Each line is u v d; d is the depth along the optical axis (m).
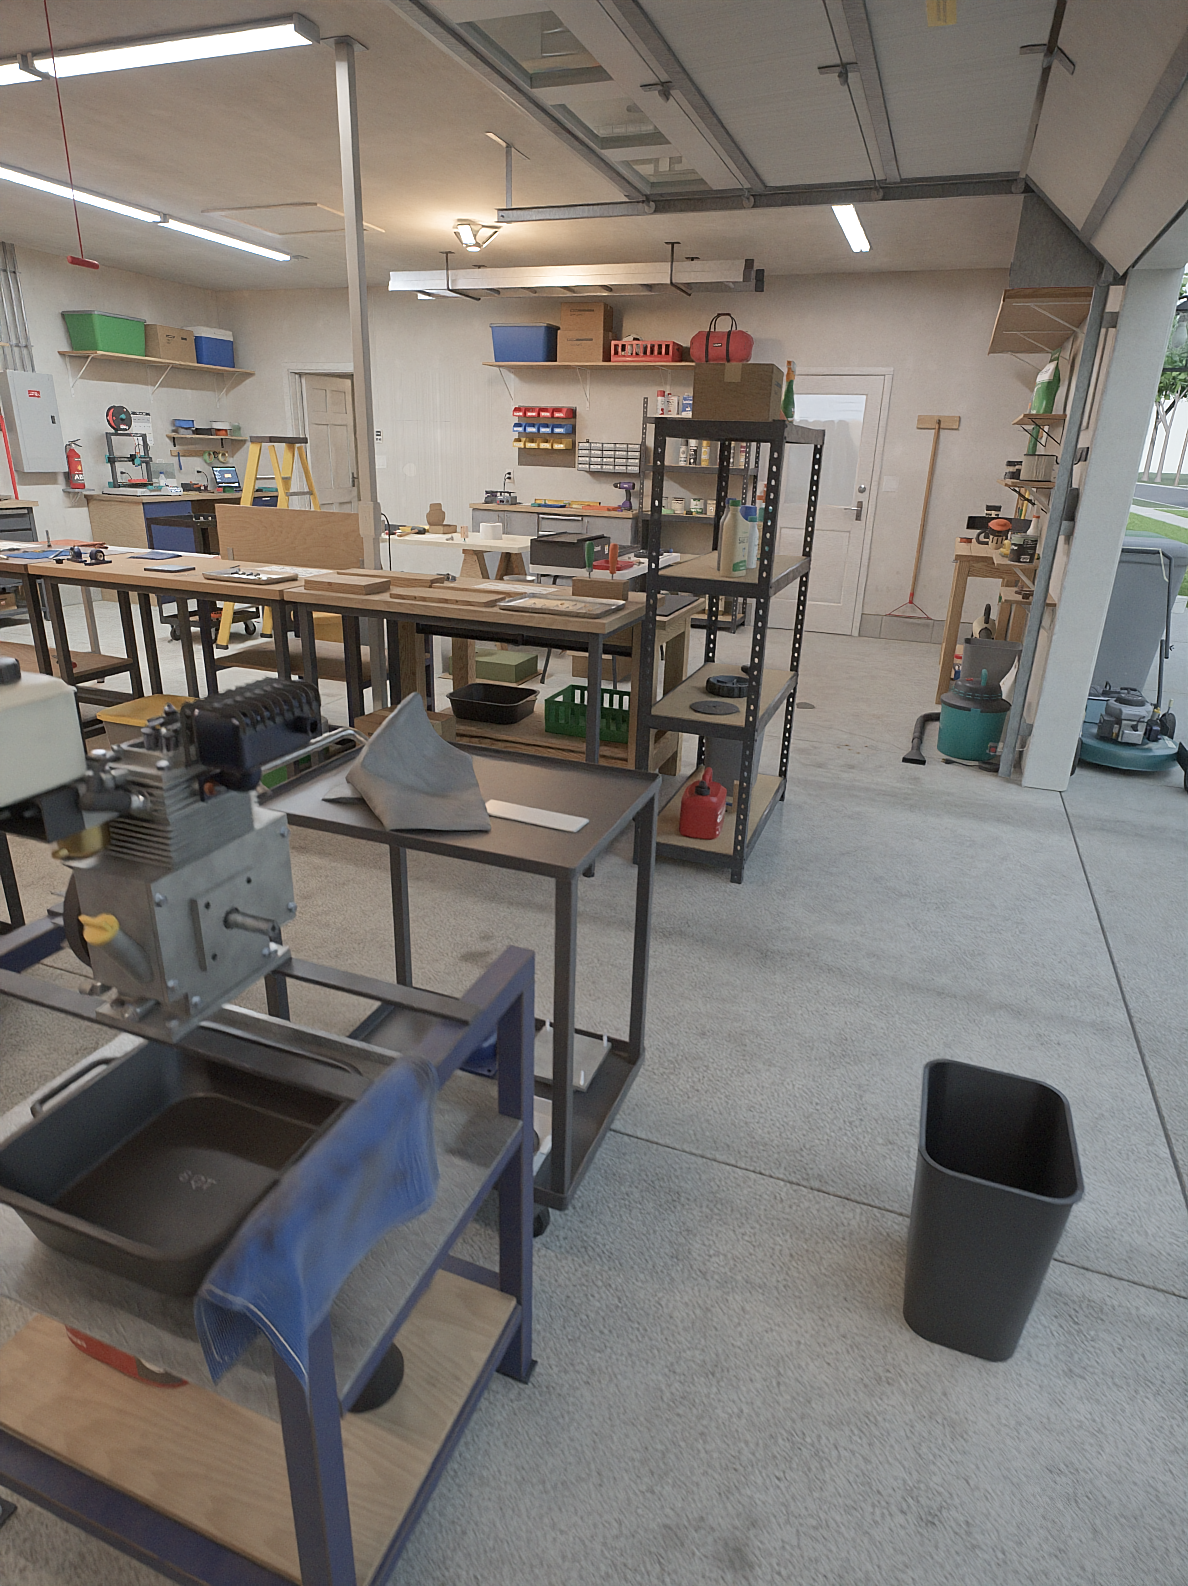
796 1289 1.609
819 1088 2.123
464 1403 1.229
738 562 2.859
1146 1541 1.250
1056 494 3.811
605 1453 1.336
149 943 0.947
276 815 1.095
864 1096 2.102
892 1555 1.223
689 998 2.455
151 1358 0.912
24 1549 1.197
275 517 4.000
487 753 1.864
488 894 2.985
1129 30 2.005
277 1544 1.055
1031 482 4.448
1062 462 3.767
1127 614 5.509
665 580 2.873
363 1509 1.092
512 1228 1.327
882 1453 1.349
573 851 1.429
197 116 3.895
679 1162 1.887
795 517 7.388
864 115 2.916
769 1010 2.414
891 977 2.588
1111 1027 2.393
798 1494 1.291
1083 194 3.068
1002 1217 1.374
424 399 8.193
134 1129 1.200
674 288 6.434
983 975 2.614
